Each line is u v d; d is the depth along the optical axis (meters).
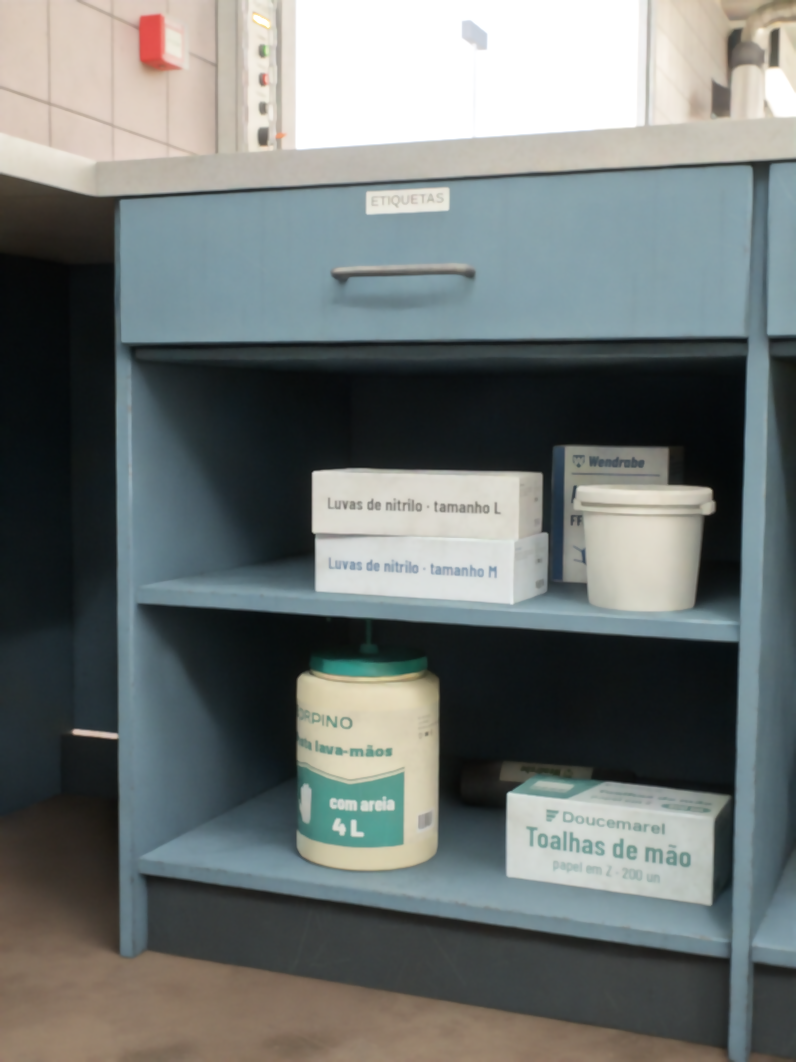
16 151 1.471
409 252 1.481
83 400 2.402
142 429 1.667
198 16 2.983
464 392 2.153
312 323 1.528
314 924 1.635
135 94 2.774
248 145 2.982
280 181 1.524
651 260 1.390
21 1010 1.547
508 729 2.167
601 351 1.444
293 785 2.027
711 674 2.047
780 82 9.542
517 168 1.427
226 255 1.559
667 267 1.385
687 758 2.069
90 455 2.405
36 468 2.329
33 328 2.307
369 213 1.494
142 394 1.664
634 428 2.062
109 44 2.685
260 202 1.540
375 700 1.627
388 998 1.587
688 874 1.548
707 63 8.419
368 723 1.628
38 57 2.486
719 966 1.466
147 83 2.812
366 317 1.504
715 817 1.541
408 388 2.186
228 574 1.801
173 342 1.593
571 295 1.422
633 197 1.392
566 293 1.424
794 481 1.618
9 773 2.294
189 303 1.581
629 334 1.403
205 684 1.829
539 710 2.146
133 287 1.605
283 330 1.541
